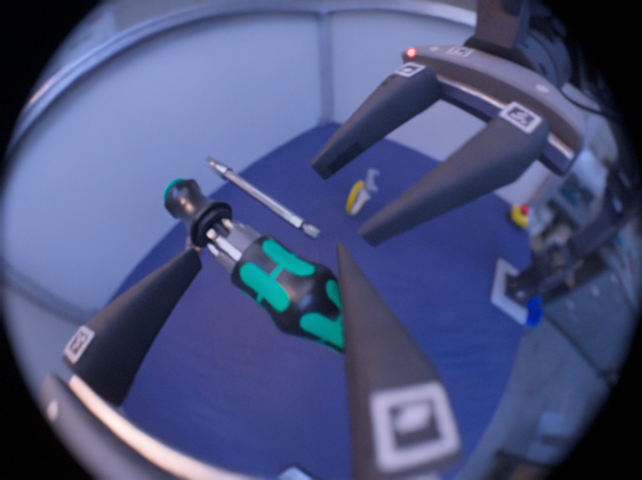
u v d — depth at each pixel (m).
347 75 0.617
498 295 0.343
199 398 0.272
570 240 0.167
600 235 0.092
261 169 0.650
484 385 0.249
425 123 0.585
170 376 0.291
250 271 0.081
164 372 0.294
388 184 0.575
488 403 0.222
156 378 0.282
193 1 0.328
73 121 0.125
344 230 0.485
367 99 0.081
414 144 0.684
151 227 0.461
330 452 0.220
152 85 0.251
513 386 0.686
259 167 0.659
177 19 0.155
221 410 0.263
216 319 0.372
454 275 0.399
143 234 0.445
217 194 0.595
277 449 0.224
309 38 0.479
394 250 0.446
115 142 0.255
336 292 0.084
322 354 0.332
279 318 0.078
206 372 0.306
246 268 0.081
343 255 0.080
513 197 0.504
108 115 0.201
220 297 0.401
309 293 0.077
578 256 0.144
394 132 0.704
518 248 0.420
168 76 0.269
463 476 0.392
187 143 0.434
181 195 0.094
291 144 0.737
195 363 0.315
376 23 0.372
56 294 0.191
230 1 0.197
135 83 0.212
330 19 0.426
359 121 0.082
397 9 0.276
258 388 0.295
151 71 0.224
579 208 0.411
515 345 0.278
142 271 0.442
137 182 0.362
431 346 0.320
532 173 0.389
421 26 0.305
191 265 0.092
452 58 0.054
